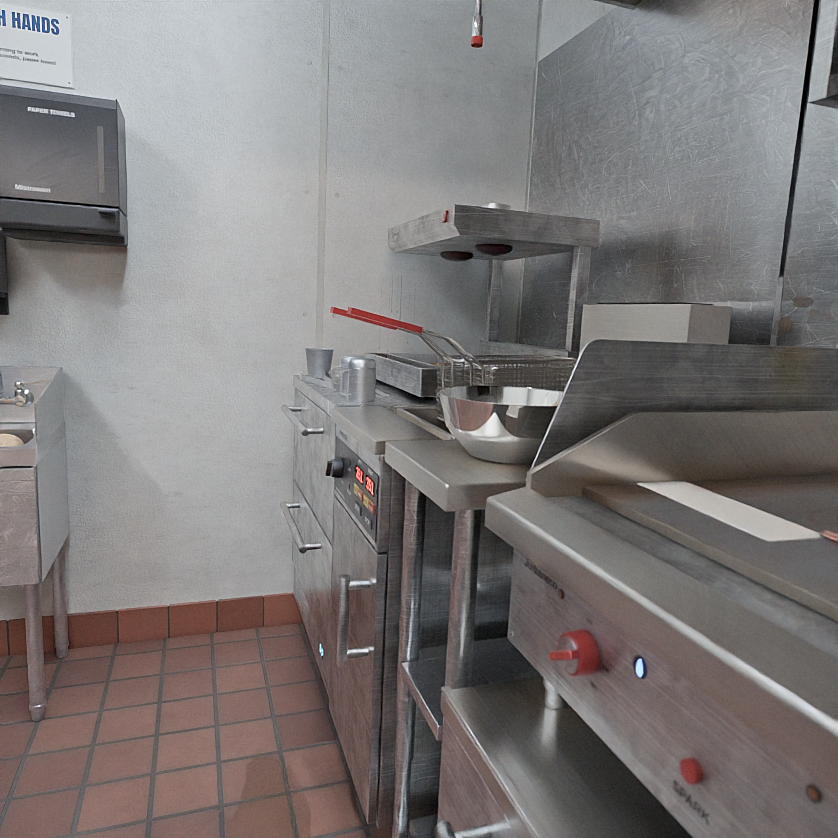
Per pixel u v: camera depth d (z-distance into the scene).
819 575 0.591
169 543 2.186
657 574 0.586
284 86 2.074
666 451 0.912
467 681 0.948
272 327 2.183
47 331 1.967
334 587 1.572
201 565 2.233
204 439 2.169
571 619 0.734
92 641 2.148
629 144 1.840
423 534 1.146
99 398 2.044
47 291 1.950
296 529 1.857
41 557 1.686
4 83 1.833
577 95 2.087
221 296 2.114
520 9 2.286
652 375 0.946
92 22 1.878
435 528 1.227
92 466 2.069
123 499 2.116
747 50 1.446
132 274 2.018
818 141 1.284
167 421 2.122
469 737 0.798
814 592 0.552
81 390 2.024
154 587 2.194
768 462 0.978
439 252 2.118
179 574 2.214
